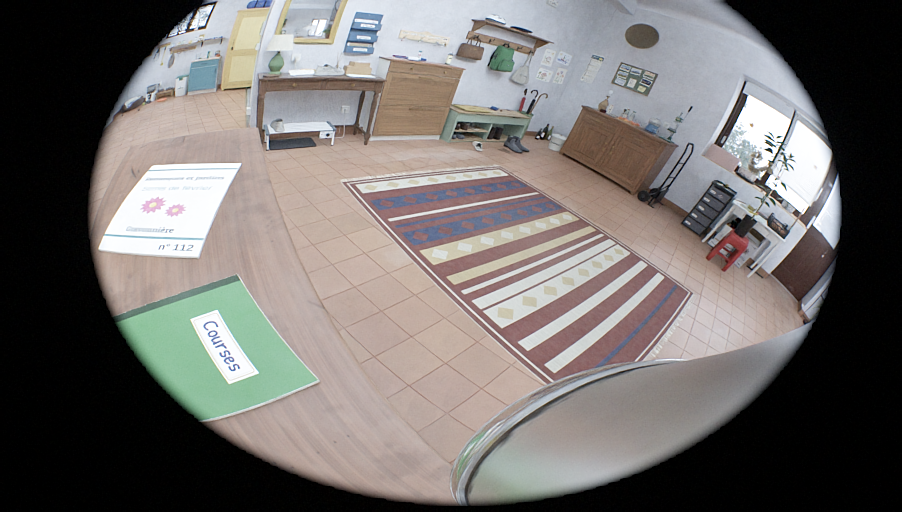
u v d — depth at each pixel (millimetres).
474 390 1080
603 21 3417
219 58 3468
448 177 2723
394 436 188
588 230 2482
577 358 1322
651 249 2469
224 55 3711
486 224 2205
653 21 2846
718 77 2553
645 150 3284
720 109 2707
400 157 2879
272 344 232
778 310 2014
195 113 2909
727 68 2393
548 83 4103
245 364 201
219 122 2777
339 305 1316
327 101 2740
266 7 3239
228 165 476
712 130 2884
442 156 3127
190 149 499
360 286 1453
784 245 2342
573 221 2556
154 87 3105
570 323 1533
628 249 2366
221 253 314
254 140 596
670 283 2065
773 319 1859
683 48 2736
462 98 3589
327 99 2723
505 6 2776
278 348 231
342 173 2372
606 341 1452
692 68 2777
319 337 265
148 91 2938
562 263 2001
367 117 3049
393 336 1245
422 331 1310
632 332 1541
